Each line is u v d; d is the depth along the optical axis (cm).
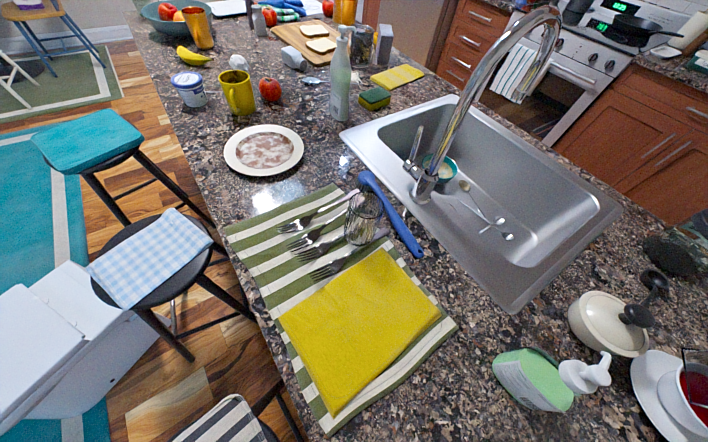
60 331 79.0
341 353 39.7
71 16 253.6
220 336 121.0
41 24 247.0
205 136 67.0
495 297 47.2
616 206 64.1
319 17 123.6
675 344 45.3
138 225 80.7
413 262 50.5
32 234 142.6
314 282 46.2
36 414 85.6
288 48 90.1
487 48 190.0
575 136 167.6
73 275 92.7
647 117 137.7
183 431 53.5
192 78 70.2
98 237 145.1
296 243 50.5
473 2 184.1
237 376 112.4
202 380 110.6
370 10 268.9
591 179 69.7
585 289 50.1
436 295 46.9
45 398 84.3
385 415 36.0
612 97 145.6
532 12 33.7
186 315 125.1
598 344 39.3
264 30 104.5
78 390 93.6
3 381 70.9
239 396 56.1
